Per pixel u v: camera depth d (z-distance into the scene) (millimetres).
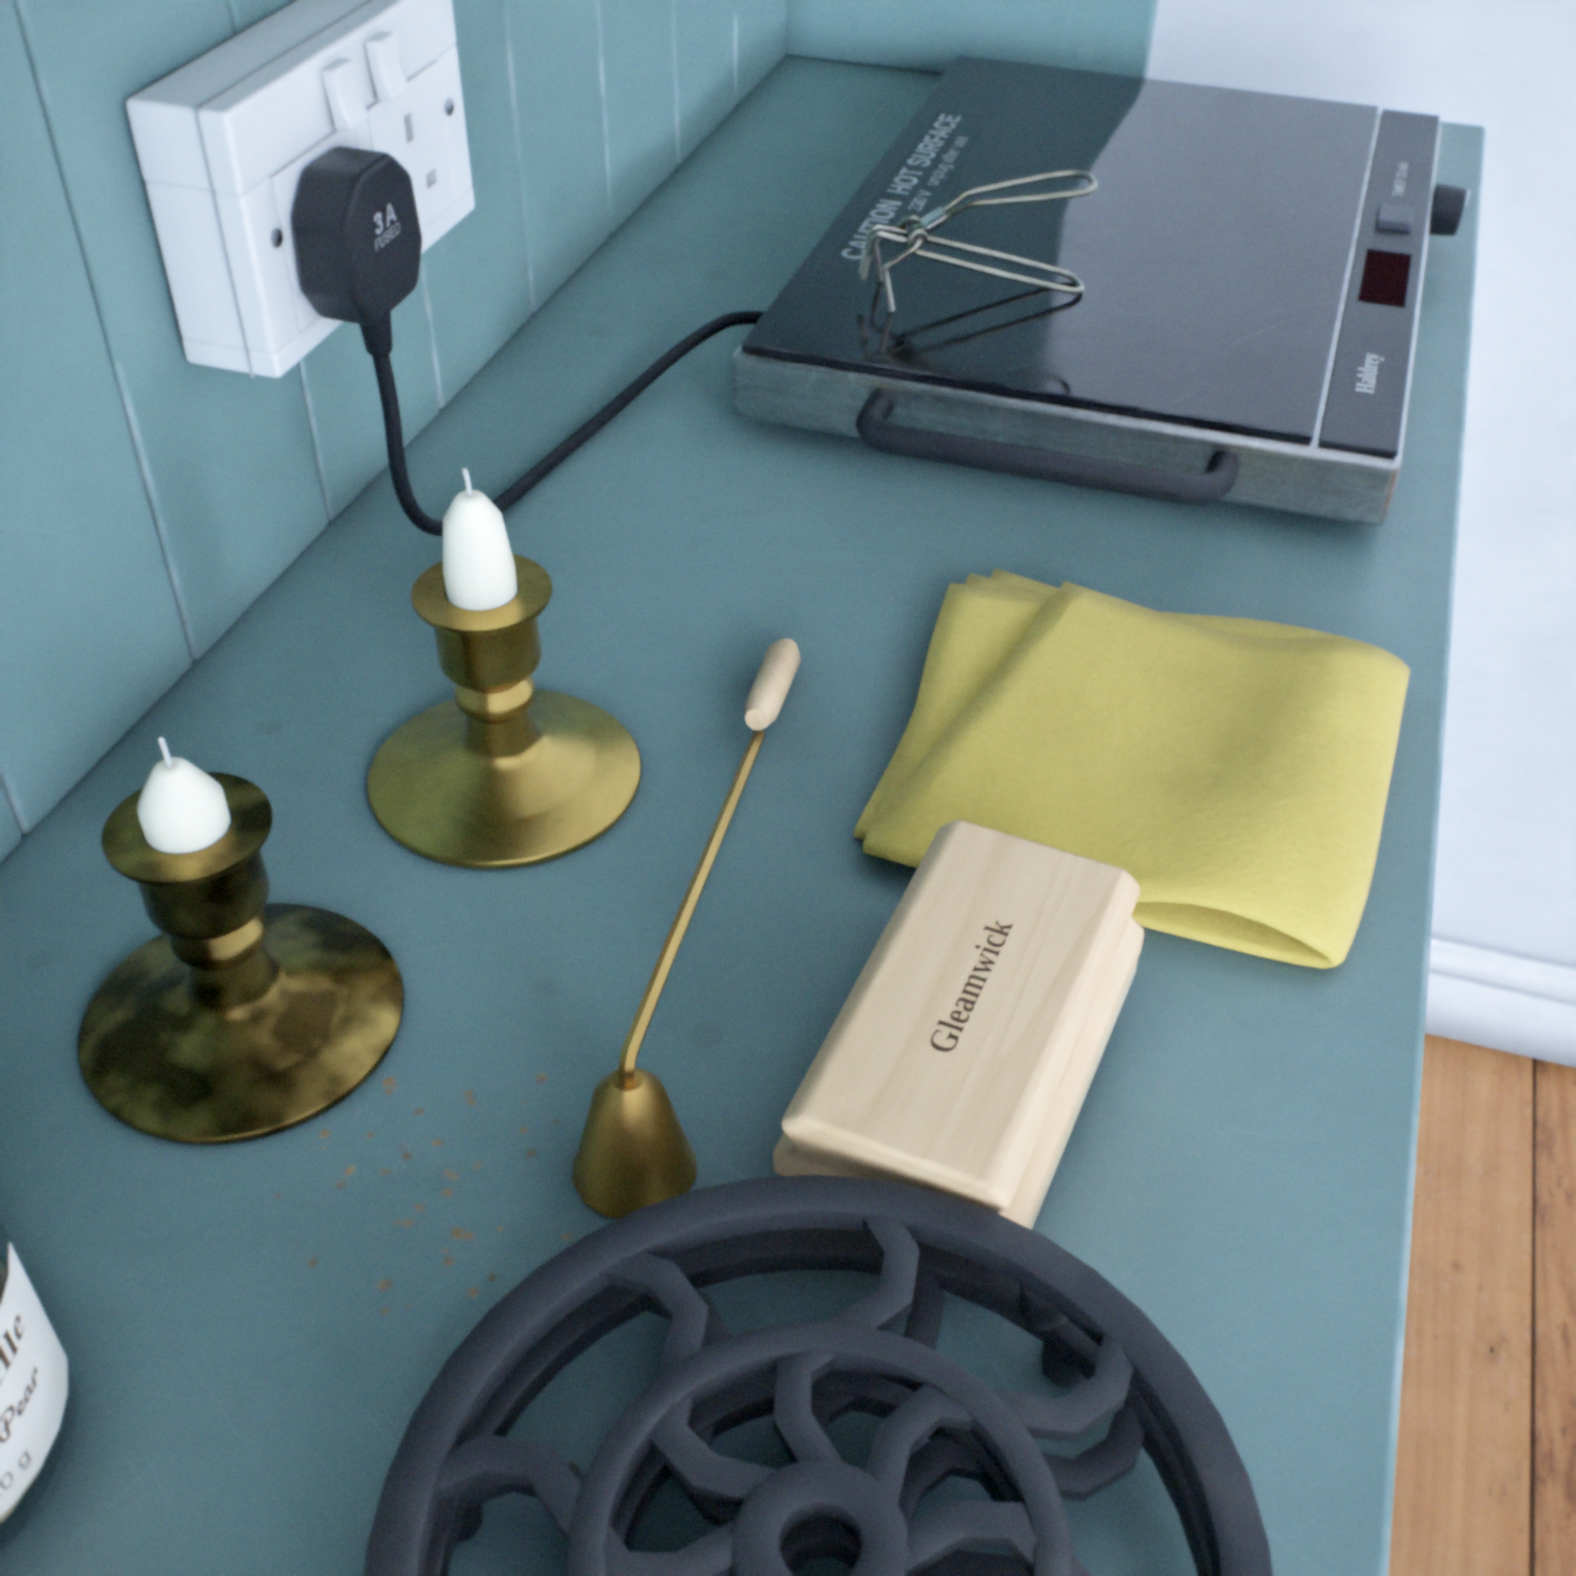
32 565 526
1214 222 820
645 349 805
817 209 927
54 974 508
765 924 528
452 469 723
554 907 532
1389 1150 468
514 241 790
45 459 521
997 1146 416
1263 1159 465
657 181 940
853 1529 354
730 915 531
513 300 802
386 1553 346
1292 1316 430
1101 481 673
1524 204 1226
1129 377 704
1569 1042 1677
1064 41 1049
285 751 586
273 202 543
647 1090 435
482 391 773
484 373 786
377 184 558
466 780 556
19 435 508
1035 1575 345
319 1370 415
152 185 534
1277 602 660
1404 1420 1418
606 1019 499
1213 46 1223
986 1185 409
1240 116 923
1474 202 948
